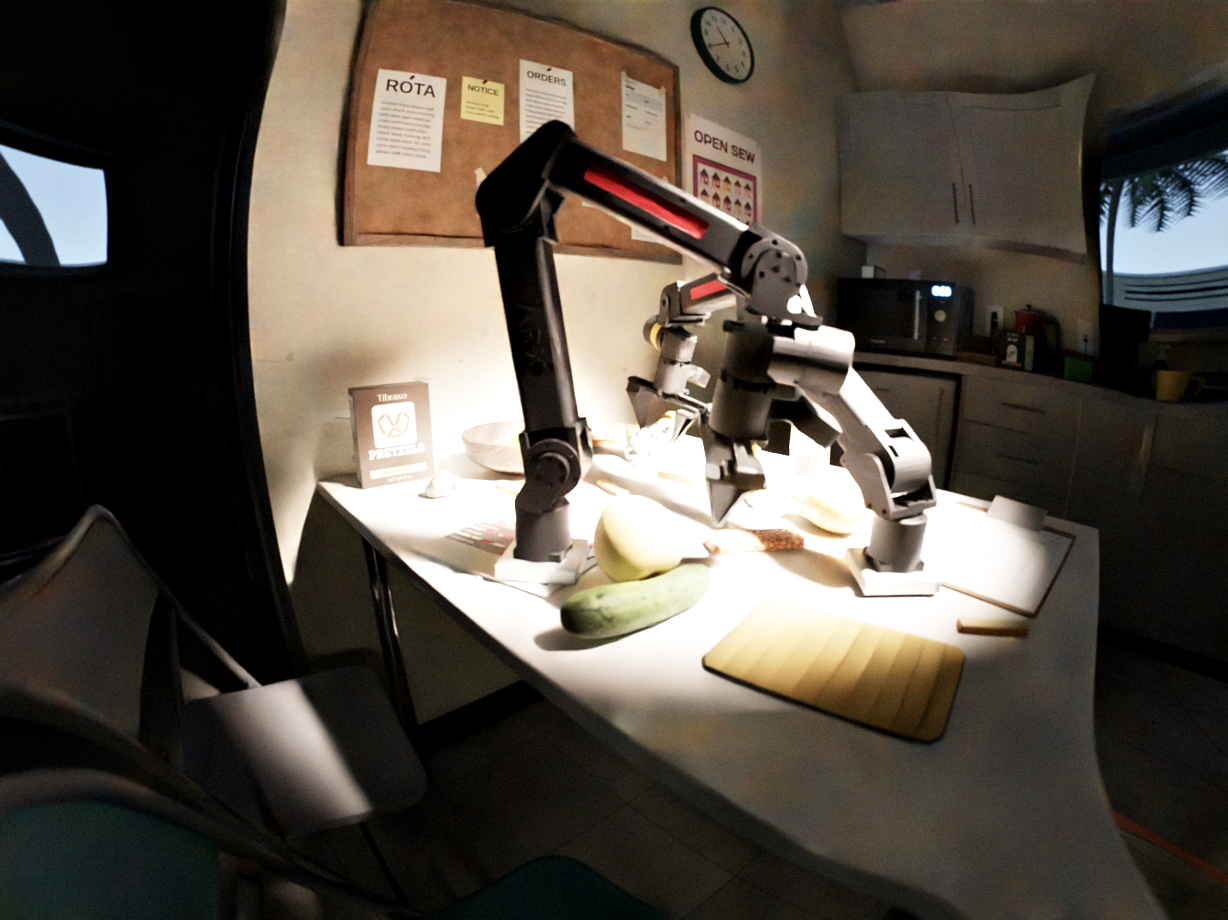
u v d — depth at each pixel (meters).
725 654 0.428
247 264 0.770
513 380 1.178
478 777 1.120
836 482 0.897
